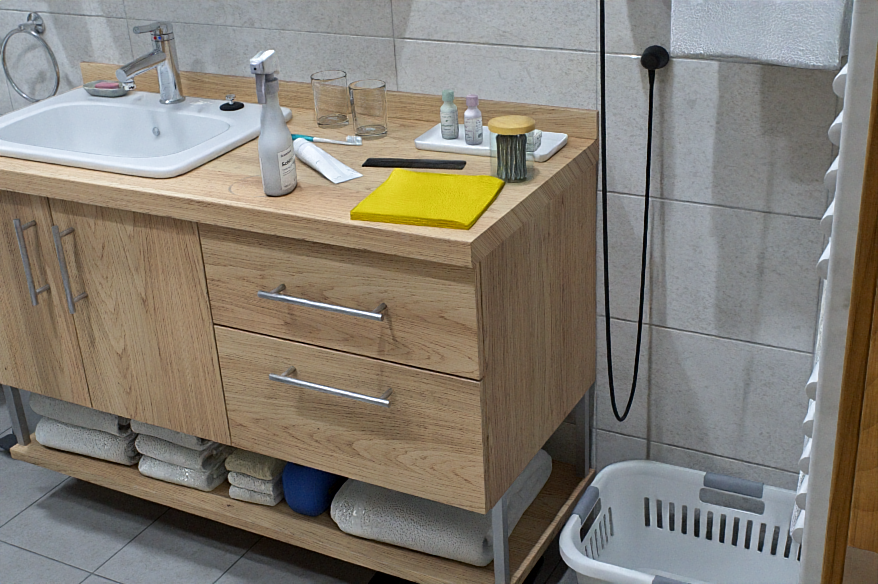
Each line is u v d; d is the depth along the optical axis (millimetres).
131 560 2432
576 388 2188
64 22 2558
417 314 1801
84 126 2406
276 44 2313
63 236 2075
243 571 2379
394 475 1965
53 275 2174
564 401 2142
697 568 2243
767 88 1888
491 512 2118
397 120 2221
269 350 1985
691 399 2193
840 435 649
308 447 2037
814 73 1843
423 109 2196
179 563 2414
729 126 1944
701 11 1682
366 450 1973
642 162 2044
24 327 2280
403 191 1847
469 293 1737
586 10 1980
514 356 1899
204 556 2431
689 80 1944
